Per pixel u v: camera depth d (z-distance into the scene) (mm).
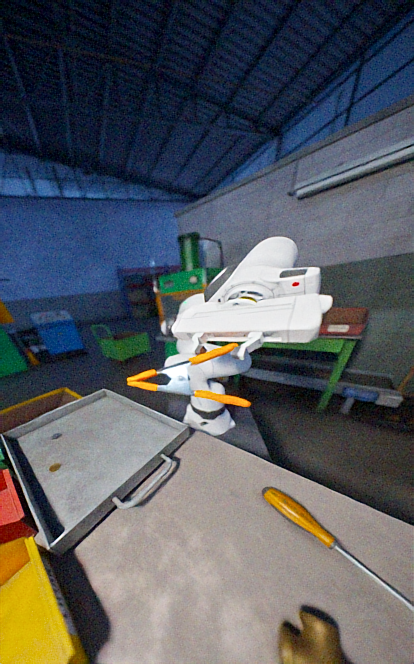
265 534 266
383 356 1615
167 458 368
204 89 5519
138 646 190
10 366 3360
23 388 2718
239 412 746
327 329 1231
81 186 9059
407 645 176
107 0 3977
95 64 5053
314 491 313
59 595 219
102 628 203
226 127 6145
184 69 5087
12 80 5464
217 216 1880
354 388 1353
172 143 7344
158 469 385
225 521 286
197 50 4695
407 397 1510
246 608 206
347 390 1345
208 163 8287
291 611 201
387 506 869
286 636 174
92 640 197
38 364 3880
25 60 5009
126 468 380
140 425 506
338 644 171
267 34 4386
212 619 201
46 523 293
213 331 270
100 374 2931
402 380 1613
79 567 253
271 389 1963
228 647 184
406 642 177
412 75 4176
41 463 416
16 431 502
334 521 271
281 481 335
